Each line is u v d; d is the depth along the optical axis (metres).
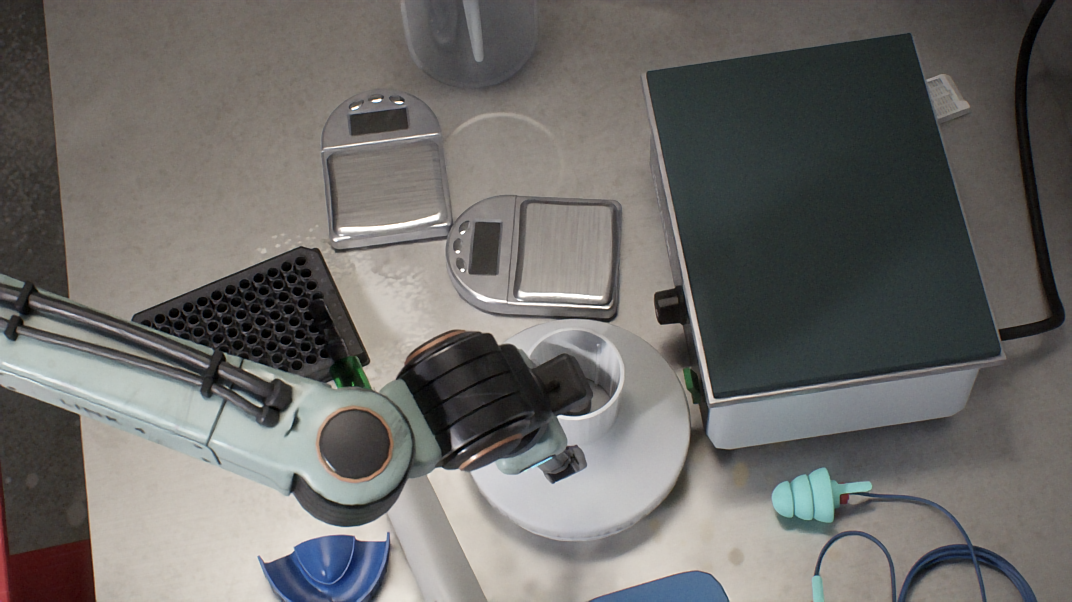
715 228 1.130
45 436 2.197
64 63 1.330
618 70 1.305
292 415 0.840
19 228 2.319
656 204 1.258
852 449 1.177
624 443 1.140
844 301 1.105
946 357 1.087
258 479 0.870
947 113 1.269
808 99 1.166
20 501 2.164
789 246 1.123
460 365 0.855
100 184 1.286
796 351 1.093
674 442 1.147
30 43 2.437
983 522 1.152
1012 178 1.254
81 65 1.328
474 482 1.153
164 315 1.225
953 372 1.112
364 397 0.842
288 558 1.162
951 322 1.096
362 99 1.287
